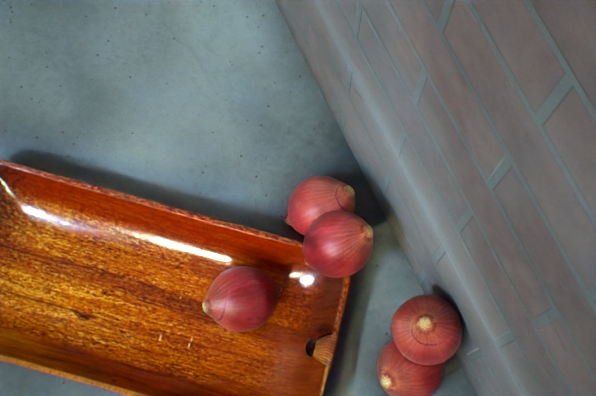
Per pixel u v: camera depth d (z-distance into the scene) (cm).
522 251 64.3
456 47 59.4
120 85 108.8
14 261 101.9
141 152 106.5
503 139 58.5
